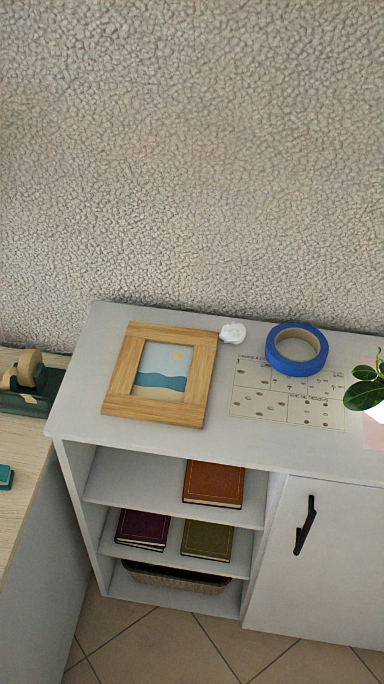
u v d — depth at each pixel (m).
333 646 1.567
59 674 1.470
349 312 1.065
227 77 0.779
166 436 0.915
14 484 1.072
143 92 0.815
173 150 0.877
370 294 1.024
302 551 1.099
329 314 1.077
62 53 0.791
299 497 0.941
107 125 0.863
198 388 0.965
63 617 1.439
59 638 1.425
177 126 0.846
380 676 1.516
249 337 1.059
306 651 1.558
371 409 0.929
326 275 1.009
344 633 1.435
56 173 0.943
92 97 0.833
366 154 0.828
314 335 1.030
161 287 1.098
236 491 1.143
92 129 0.872
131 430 0.921
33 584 1.162
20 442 1.133
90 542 1.302
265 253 0.995
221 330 1.070
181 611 1.627
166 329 1.055
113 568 1.626
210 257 1.023
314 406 0.957
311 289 1.039
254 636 1.583
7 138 0.908
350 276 1.001
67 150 0.907
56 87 0.831
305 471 0.877
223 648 1.562
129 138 0.874
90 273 1.102
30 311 1.214
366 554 1.063
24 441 1.135
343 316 1.075
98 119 0.858
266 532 1.107
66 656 1.522
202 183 0.912
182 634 1.585
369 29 0.703
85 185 0.952
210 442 0.908
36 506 1.120
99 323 1.079
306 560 1.128
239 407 0.953
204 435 0.916
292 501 0.955
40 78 0.824
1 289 1.178
